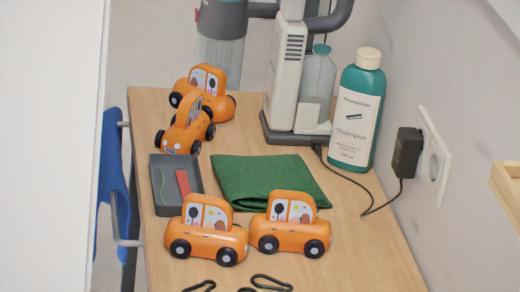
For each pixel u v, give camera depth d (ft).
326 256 5.531
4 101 3.415
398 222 5.923
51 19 3.318
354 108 6.087
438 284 5.324
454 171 5.178
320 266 5.453
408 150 5.505
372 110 6.068
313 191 5.895
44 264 3.710
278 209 5.459
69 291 3.777
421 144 5.506
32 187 3.569
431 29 5.543
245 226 5.666
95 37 3.368
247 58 8.313
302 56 6.200
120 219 6.262
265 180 5.900
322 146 6.454
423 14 5.664
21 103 3.427
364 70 5.991
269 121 6.382
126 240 5.642
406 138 5.479
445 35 5.354
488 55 4.845
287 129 6.397
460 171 5.107
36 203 3.598
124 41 8.109
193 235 5.344
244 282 5.266
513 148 4.562
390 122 6.114
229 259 5.318
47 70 3.391
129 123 6.569
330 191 6.056
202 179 5.853
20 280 3.724
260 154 6.298
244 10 7.312
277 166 6.060
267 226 5.469
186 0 8.032
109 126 6.523
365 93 6.032
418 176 5.649
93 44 3.378
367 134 6.133
